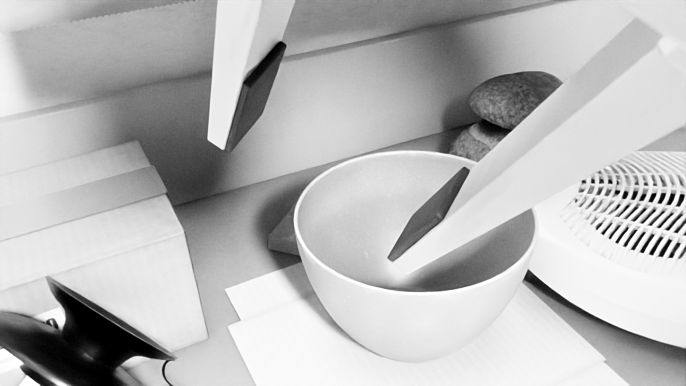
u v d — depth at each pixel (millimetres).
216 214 707
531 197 119
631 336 543
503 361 522
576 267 520
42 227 496
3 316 401
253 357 535
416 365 522
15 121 602
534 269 558
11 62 603
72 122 625
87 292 477
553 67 866
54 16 327
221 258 645
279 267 631
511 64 831
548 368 515
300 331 557
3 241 486
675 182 552
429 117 816
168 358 425
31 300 458
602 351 531
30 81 618
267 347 543
